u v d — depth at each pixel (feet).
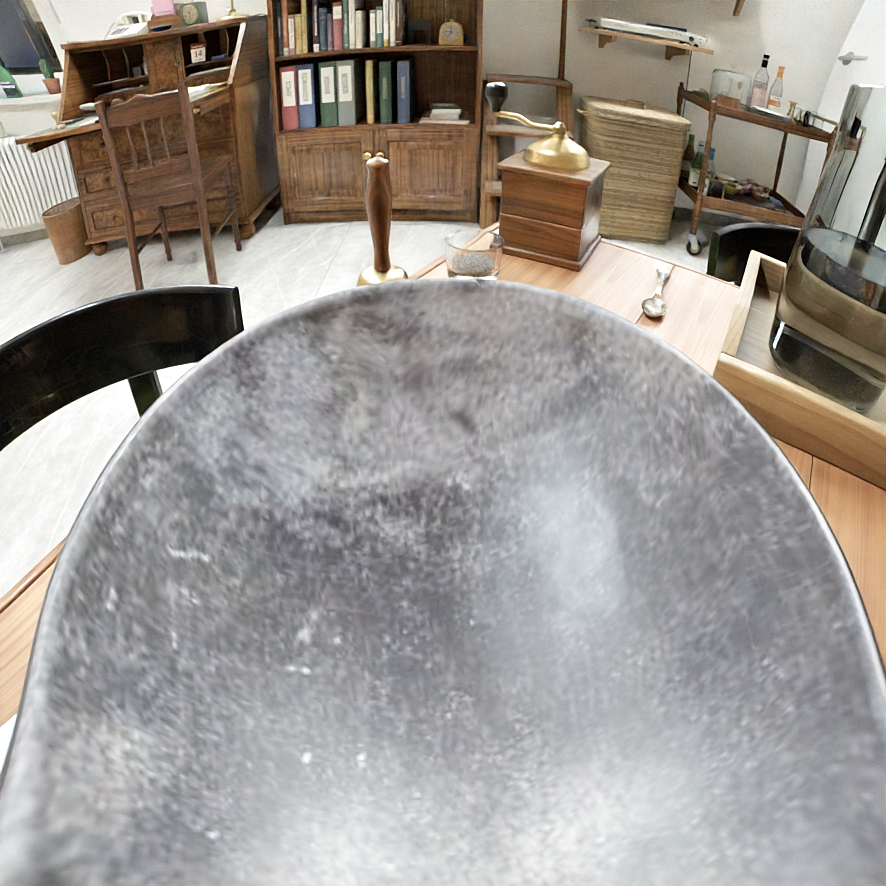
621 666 0.643
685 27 6.584
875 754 0.349
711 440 0.707
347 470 0.828
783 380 1.023
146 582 0.572
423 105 7.859
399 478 0.844
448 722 0.640
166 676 0.523
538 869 0.440
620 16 6.621
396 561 0.786
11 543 3.712
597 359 0.837
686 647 0.609
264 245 7.774
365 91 7.700
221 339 1.576
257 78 7.034
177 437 0.686
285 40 6.379
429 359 0.888
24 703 0.365
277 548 0.733
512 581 0.770
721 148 7.937
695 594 0.642
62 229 7.530
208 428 0.726
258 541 0.720
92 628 0.478
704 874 0.365
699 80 7.163
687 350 1.321
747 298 1.173
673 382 0.765
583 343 0.848
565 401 0.852
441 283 0.882
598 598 0.719
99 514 0.552
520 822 0.509
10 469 4.357
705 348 1.332
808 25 6.325
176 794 0.415
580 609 0.720
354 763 0.572
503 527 0.814
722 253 1.970
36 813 0.310
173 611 0.582
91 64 6.692
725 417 0.698
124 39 6.129
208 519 0.683
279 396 0.806
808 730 0.414
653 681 0.606
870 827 0.322
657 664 0.619
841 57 6.171
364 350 0.871
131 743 0.425
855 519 0.908
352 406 0.855
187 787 0.432
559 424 0.849
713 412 0.713
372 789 0.546
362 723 0.621
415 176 7.731
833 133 6.024
